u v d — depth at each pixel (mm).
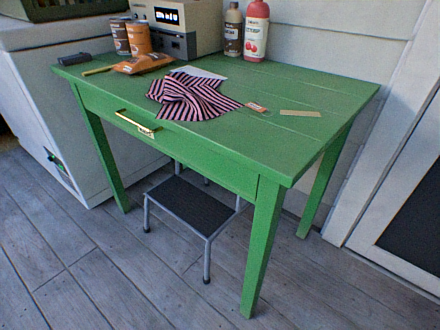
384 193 895
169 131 608
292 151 446
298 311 930
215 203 1015
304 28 802
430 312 931
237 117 545
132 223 1242
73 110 995
